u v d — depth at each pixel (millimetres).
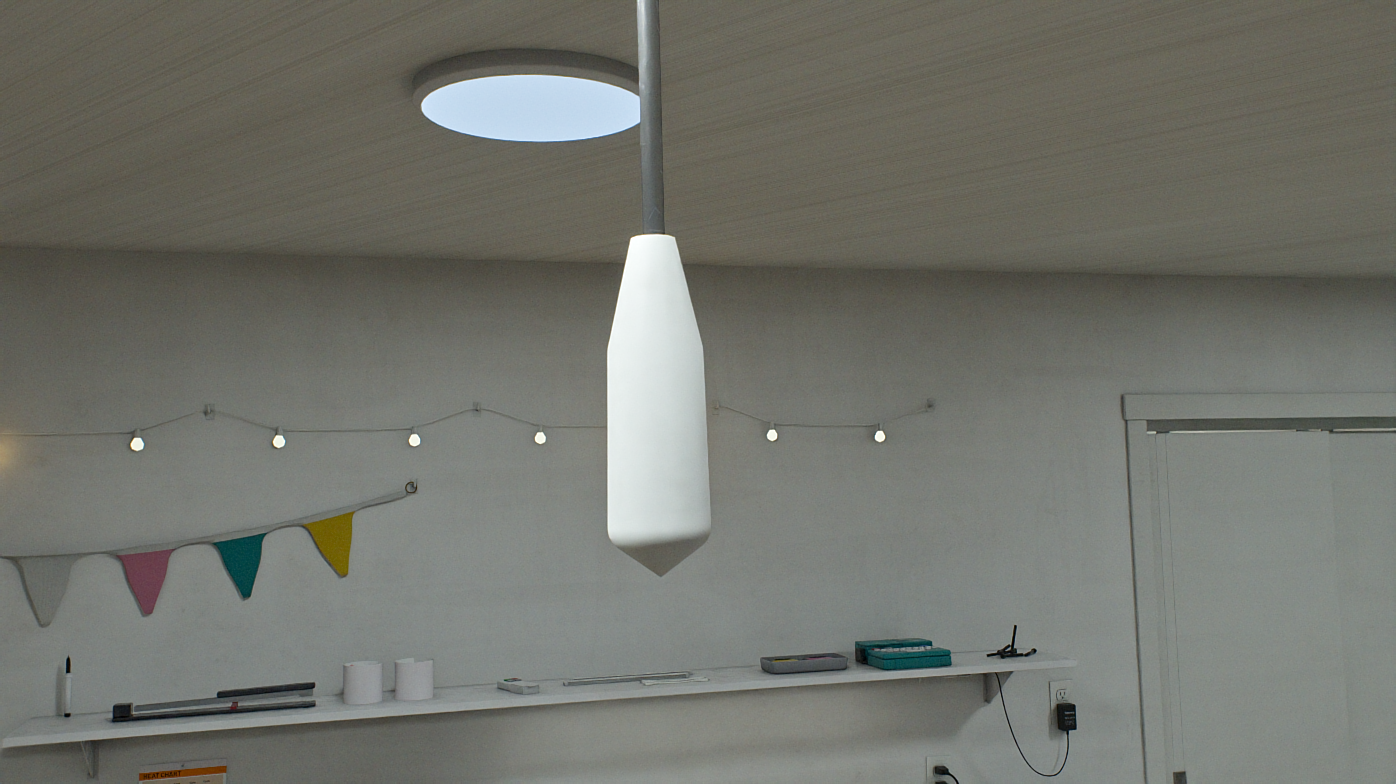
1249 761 3622
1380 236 3140
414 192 2402
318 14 1506
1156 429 3614
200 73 1706
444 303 3085
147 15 1500
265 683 2912
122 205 2456
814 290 3350
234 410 2938
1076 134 2119
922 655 3113
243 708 2742
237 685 2896
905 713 3330
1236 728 3619
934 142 2142
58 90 1766
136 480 2871
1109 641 3508
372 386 3025
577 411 3154
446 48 1629
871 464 3357
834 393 3343
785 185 2421
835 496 3322
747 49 1660
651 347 163
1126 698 3509
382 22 1535
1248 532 3679
